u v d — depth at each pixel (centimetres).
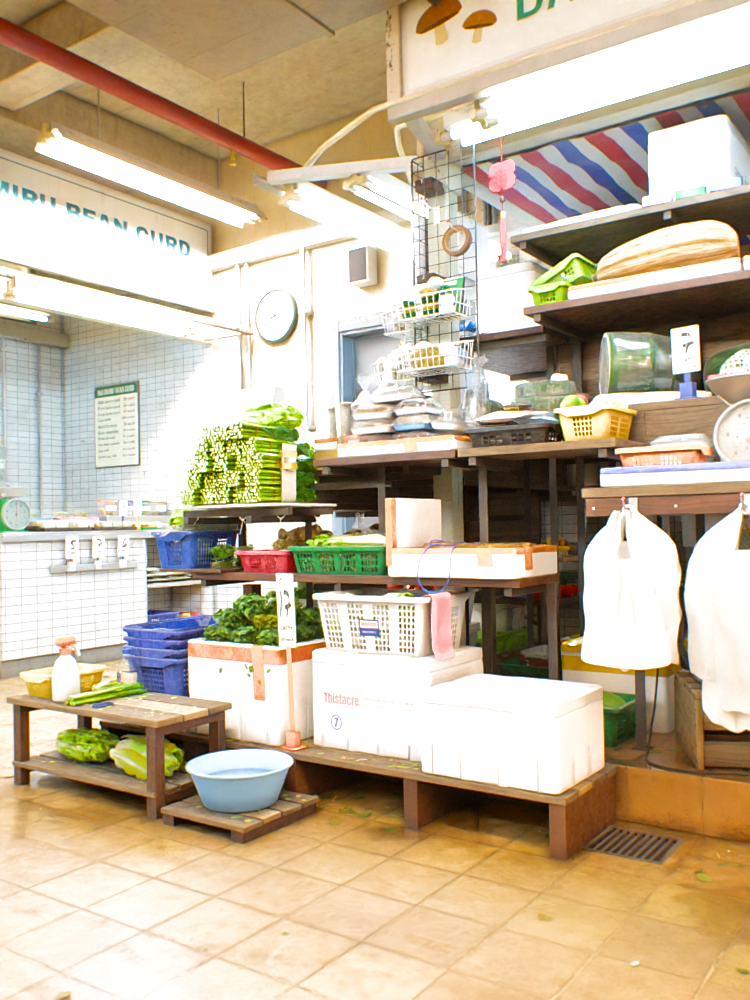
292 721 270.3
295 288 593.5
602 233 307.2
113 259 562.6
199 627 314.3
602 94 290.8
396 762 252.2
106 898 199.6
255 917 188.5
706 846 224.2
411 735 253.1
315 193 354.7
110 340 700.4
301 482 309.0
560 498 479.0
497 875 208.4
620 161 327.7
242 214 579.7
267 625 282.0
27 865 220.3
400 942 175.9
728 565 208.0
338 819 249.2
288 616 269.2
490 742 228.8
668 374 274.7
